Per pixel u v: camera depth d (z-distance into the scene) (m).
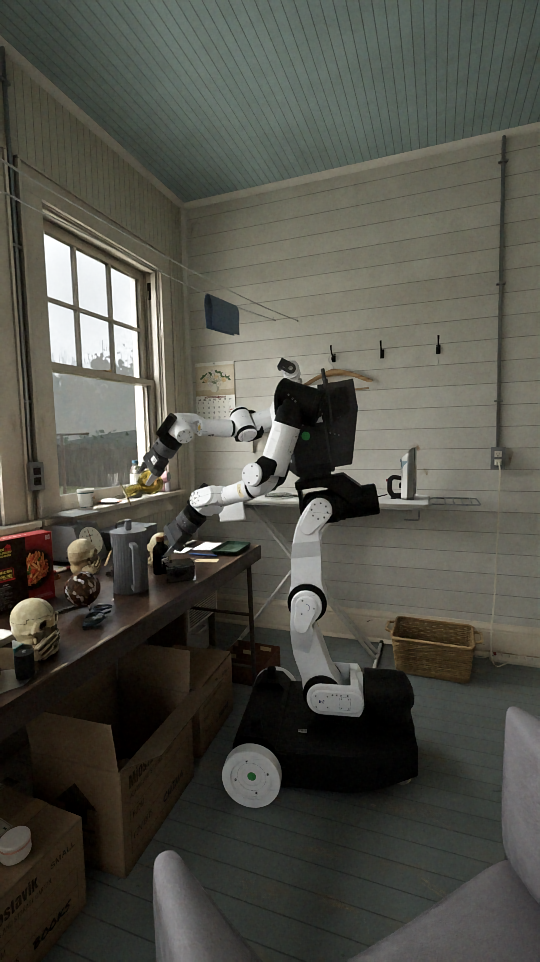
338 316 2.680
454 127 2.263
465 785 1.610
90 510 1.965
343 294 2.659
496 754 1.762
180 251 2.945
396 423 2.620
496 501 2.476
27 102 1.844
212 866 1.327
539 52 1.827
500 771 1.673
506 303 2.377
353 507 1.615
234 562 1.851
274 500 2.455
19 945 1.038
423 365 2.543
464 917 0.724
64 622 1.260
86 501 2.105
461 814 1.488
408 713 1.661
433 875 1.284
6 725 0.872
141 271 2.711
